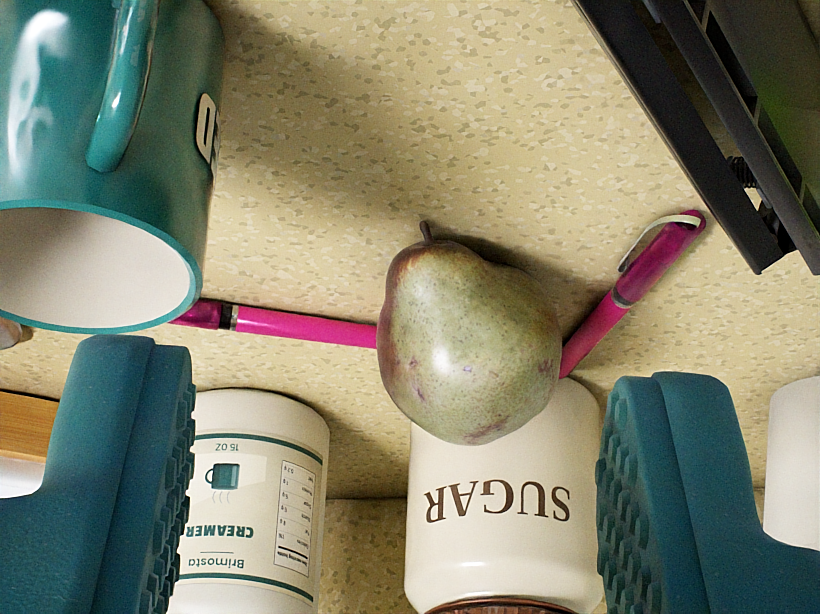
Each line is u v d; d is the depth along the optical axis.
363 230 0.670
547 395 0.667
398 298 0.657
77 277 0.555
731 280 0.696
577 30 0.555
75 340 0.762
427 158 0.624
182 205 0.503
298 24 0.557
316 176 0.637
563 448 0.751
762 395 0.789
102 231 0.564
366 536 0.902
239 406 0.789
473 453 0.745
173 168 0.504
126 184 0.488
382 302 0.722
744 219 0.559
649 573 0.141
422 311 0.650
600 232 0.666
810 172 0.546
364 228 0.669
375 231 0.671
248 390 0.796
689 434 0.152
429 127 0.606
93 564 0.130
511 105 0.593
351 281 0.707
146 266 0.552
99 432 0.145
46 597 0.127
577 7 0.500
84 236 0.562
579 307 0.720
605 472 0.163
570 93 0.586
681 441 0.151
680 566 0.137
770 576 0.136
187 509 0.163
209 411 0.789
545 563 0.721
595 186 0.637
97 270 0.556
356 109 0.598
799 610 0.133
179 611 0.746
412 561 0.745
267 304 0.727
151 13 0.474
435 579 0.731
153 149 0.500
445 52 0.568
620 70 0.525
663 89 0.498
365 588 0.887
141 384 0.151
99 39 0.508
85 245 0.561
